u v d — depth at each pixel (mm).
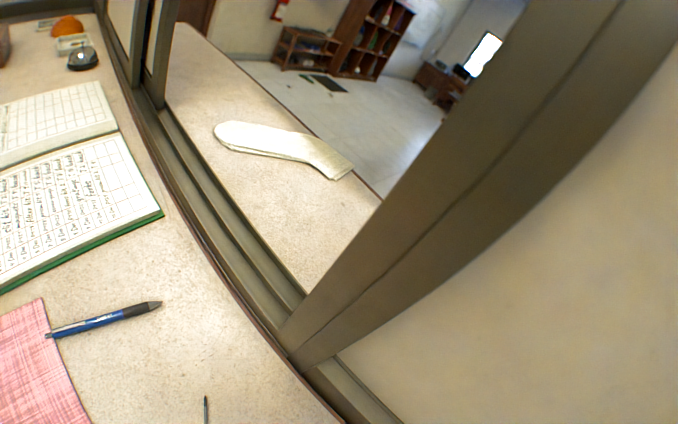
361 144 2707
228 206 369
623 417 90
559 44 65
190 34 764
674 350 67
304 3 2821
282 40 3121
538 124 81
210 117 499
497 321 143
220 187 376
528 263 122
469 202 110
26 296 168
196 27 2332
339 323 199
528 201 93
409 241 138
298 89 2992
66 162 271
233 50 2753
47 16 571
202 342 251
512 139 91
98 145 317
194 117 478
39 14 533
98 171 293
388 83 5155
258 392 243
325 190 505
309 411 250
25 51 352
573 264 105
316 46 3283
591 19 53
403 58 5434
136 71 405
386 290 158
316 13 3077
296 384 266
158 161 373
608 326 96
